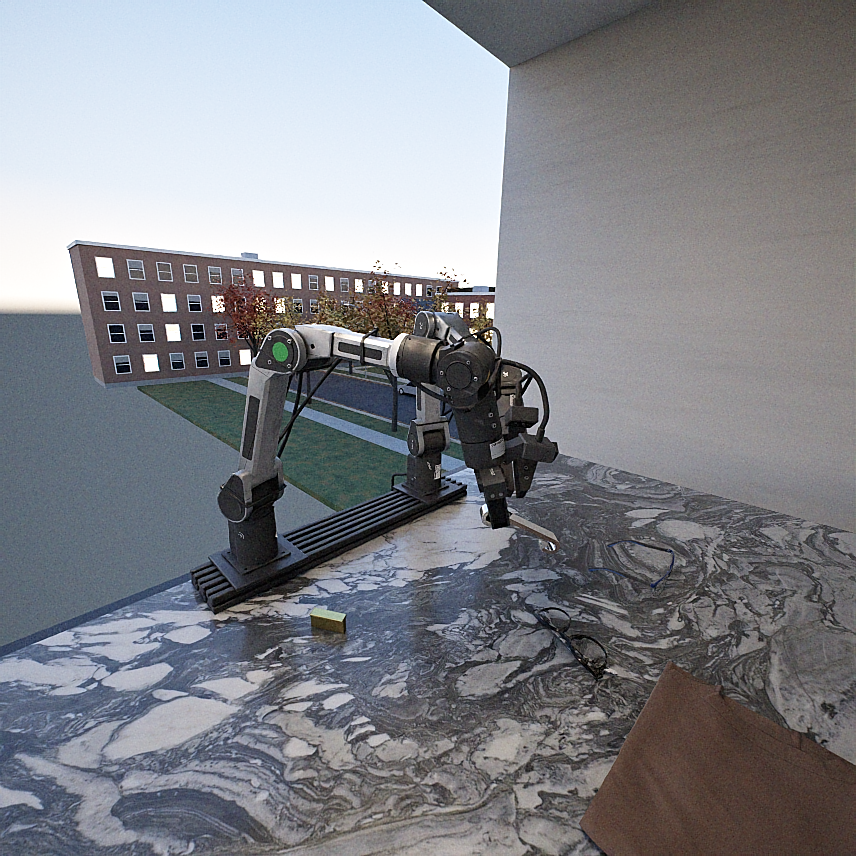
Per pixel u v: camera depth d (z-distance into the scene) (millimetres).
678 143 1473
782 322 1363
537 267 1932
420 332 898
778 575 783
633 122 1558
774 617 673
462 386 491
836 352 1287
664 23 1440
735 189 1387
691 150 1451
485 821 394
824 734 485
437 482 1022
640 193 1584
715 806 403
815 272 1288
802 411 1368
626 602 699
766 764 445
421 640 608
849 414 1292
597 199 1695
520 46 1704
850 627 655
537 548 853
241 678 539
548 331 1950
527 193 1901
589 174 1700
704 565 809
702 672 565
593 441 1892
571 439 1967
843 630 648
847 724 497
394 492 1029
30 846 368
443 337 859
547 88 1756
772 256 1352
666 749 454
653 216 1567
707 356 1526
